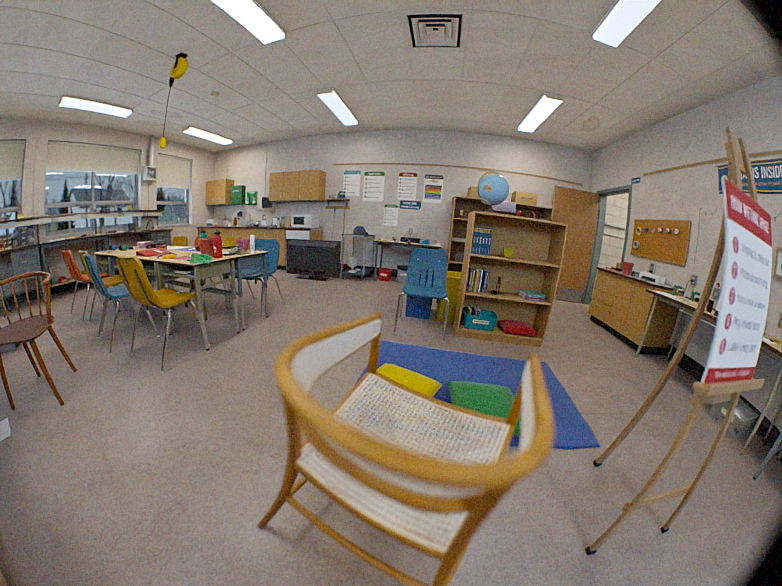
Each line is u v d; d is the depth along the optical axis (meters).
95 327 1.744
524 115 2.774
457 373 1.649
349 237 5.030
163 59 1.619
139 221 4.007
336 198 4.692
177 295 1.629
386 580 0.459
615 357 1.726
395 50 1.931
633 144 2.059
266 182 5.290
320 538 0.598
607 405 1.129
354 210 4.867
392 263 4.896
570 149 3.344
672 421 0.774
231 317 2.412
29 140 1.426
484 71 2.025
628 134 2.081
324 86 2.758
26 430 0.496
